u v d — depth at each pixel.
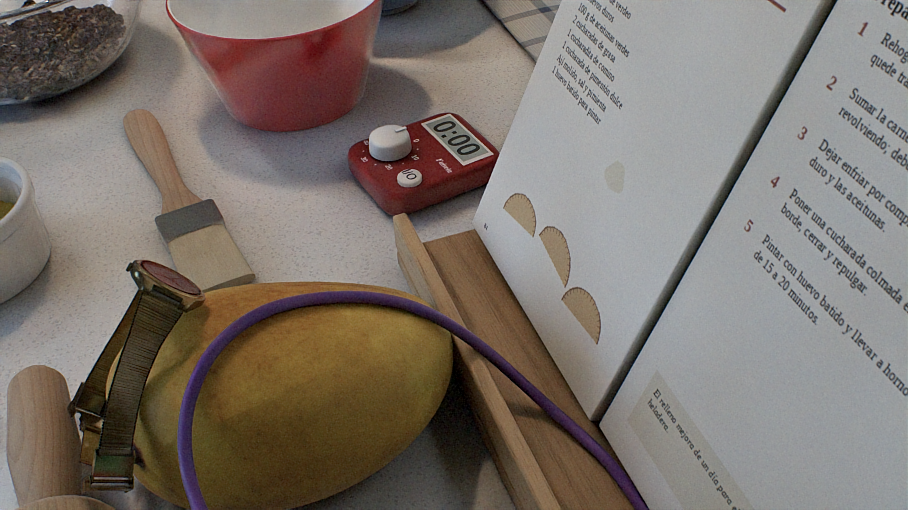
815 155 0.303
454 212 0.541
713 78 0.342
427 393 0.385
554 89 0.436
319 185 0.565
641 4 0.381
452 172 0.539
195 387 0.339
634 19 0.385
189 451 0.331
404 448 0.388
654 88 0.372
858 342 0.284
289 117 0.598
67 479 0.369
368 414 0.361
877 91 0.282
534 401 0.410
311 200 0.555
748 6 0.328
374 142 0.546
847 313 0.288
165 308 0.348
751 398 0.322
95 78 0.674
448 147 0.558
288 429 0.345
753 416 0.321
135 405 0.346
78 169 0.589
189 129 0.617
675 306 0.359
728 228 0.336
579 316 0.409
